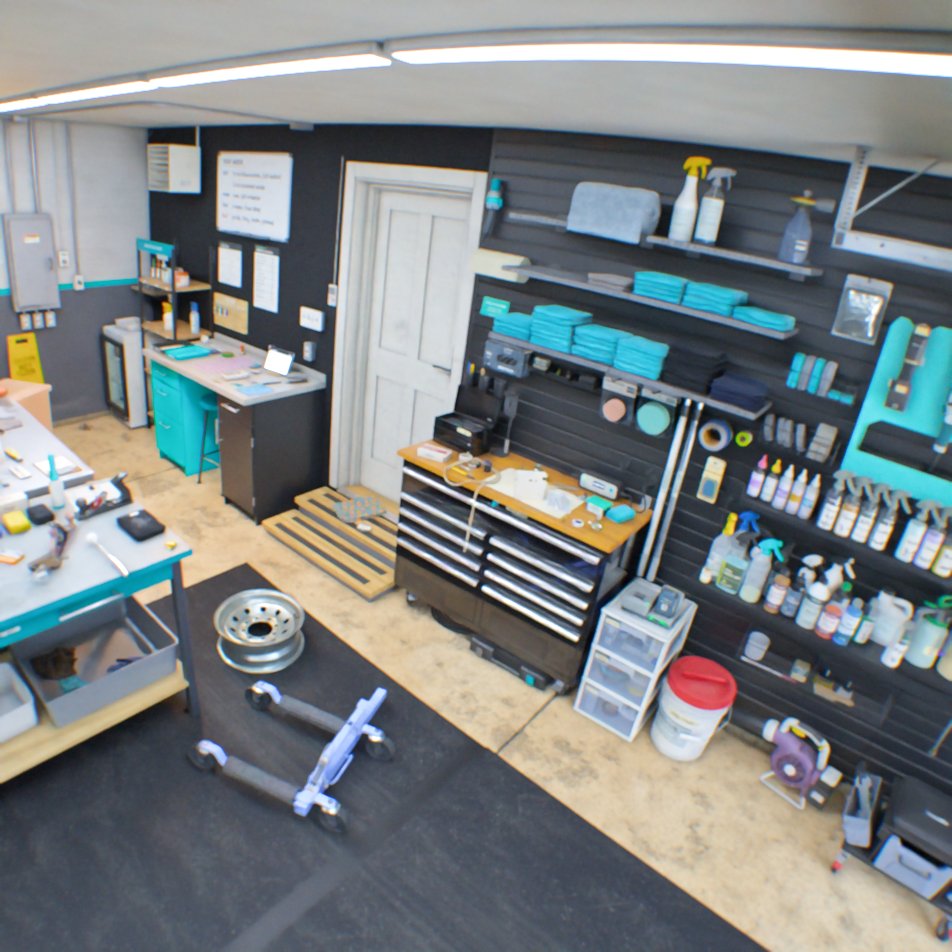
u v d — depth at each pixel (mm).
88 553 2121
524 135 2757
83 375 5181
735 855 2256
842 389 2215
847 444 2252
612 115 2003
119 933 1737
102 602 2011
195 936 1773
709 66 1170
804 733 2471
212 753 2283
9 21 1304
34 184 4293
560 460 3138
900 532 2200
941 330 1896
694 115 1736
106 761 2307
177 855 2011
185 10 1180
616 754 2703
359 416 4185
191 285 4653
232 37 1414
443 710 2851
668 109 1719
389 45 1331
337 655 3095
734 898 2088
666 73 1295
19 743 2069
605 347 2512
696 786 2564
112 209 4860
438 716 2807
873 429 2190
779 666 2660
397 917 1930
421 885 2047
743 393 2193
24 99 2774
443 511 3086
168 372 4344
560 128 2563
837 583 2305
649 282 2310
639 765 2653
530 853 2208
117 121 4251
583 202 2349
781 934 1965
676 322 2566
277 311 4272
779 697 2691
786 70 1086
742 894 2104
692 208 2184
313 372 4170
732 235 2321
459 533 3062
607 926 1966
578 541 2635
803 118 1471
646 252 2563
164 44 1527
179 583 2303
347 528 3896
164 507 4170
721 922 1997
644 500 2774
